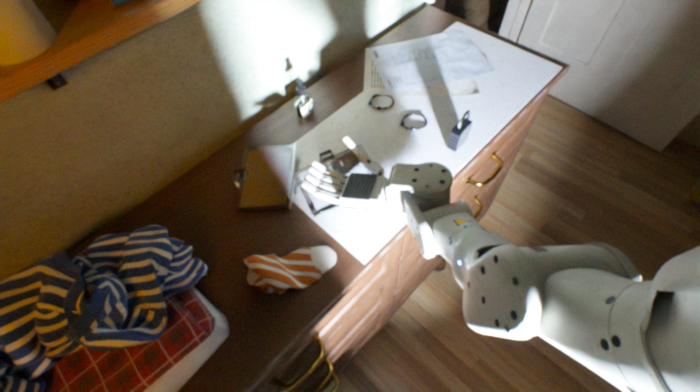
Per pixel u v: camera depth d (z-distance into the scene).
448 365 1.398
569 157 1.903
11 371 0.537
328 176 0.786
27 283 0.535
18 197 0.670
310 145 0.896
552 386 1.341
